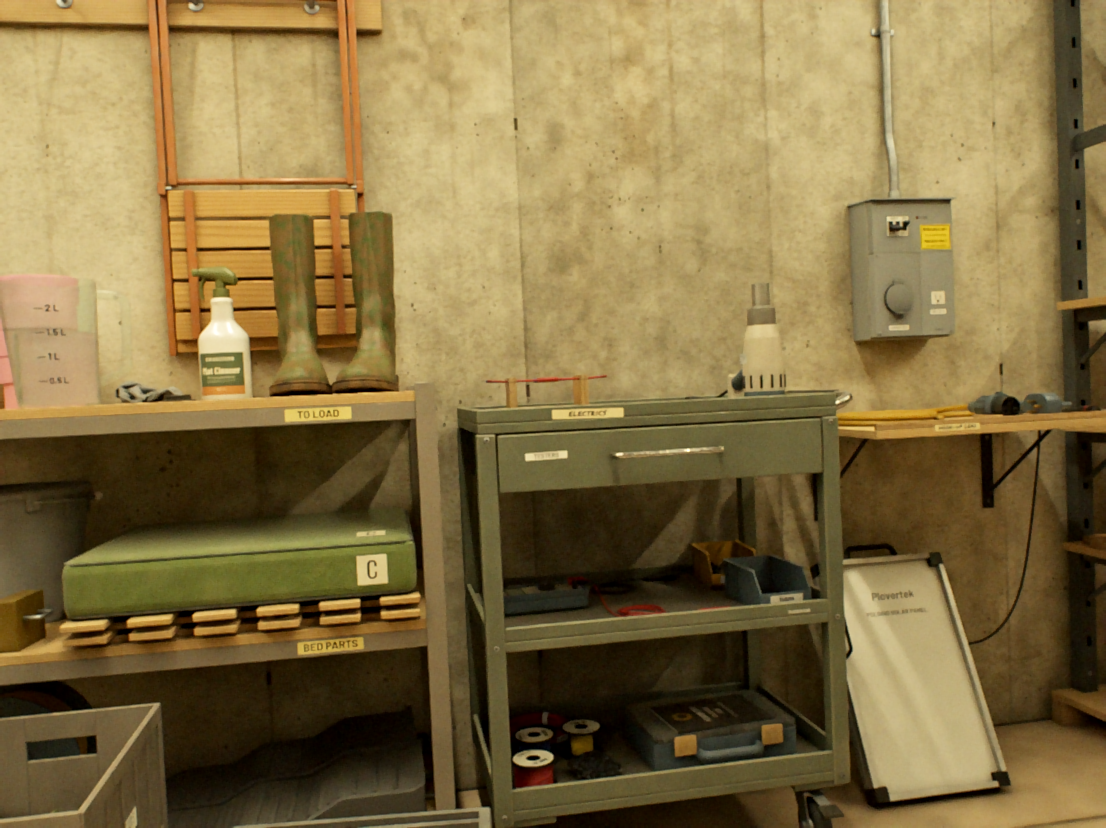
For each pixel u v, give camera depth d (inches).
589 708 82.73
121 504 77.51
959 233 90.61
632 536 85.48
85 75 76.16
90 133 76.35
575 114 83.53
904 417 77.25
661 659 86.28
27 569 65.82
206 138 77.97
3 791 56.67
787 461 67.25
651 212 85.02
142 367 77.53
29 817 42.77
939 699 80.19
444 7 81.21
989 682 92.46
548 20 82.88
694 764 69.93
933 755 78.01
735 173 86.36
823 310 88.28
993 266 91.36
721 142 86.04
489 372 82.74
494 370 82.81
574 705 82.48
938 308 85.84
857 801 77.33
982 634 92.18
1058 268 92.66
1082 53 92.53
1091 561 89.85
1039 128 91.88
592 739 73.79
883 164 89.00
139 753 53.52
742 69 86.23
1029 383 92.40
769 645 88.17
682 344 85.87
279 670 80.14
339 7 77.87
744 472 66.68
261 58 78.59
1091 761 83.00
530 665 84.08
